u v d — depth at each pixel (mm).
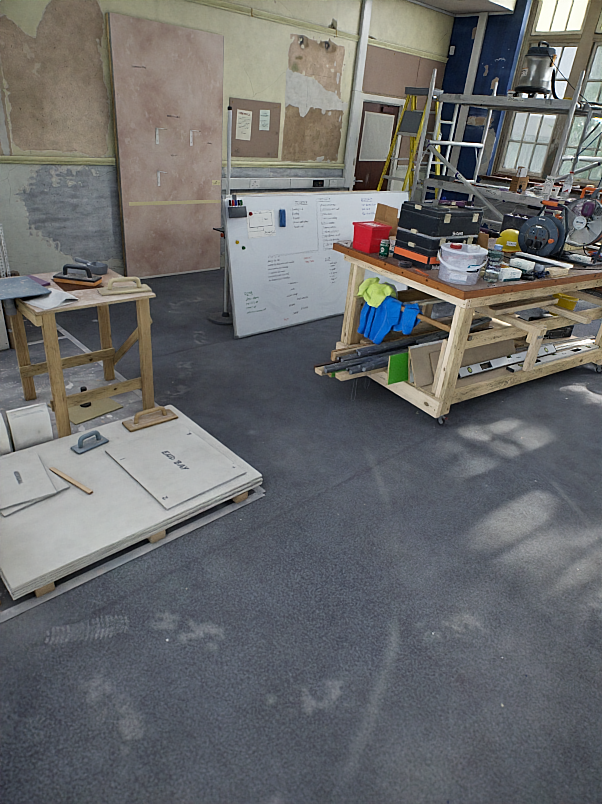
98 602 2082
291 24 5929
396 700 1834
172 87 5270
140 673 1839
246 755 1635
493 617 2186
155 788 1535
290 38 6005
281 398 3710
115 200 5416
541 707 1858
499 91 7431
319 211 4908
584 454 3399
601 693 1926
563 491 3019
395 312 3774
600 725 1819
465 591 2297
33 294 2733
